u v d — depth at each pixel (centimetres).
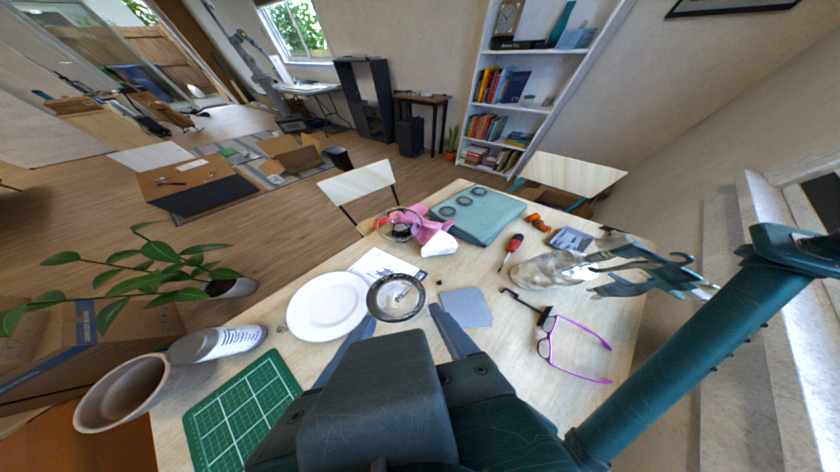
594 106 127.9
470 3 124.6
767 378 22.3
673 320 36.6
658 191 81.2
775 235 13.1
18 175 246.4
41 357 62.9
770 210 36.6
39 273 131.7
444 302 38.8
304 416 5.1
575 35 95.6
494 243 50.4
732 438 21.1
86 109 177.5
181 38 387.3
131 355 84.8
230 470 24.7
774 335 22.8
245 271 126.3
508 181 191.7
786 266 12.6
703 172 66.3
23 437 36.5
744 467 19.3
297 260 131.1
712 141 78.2
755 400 21.8
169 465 25.4
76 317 75.0
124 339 78.7
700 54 91.4
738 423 21.5
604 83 117.1
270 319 38.5
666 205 68.4
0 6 273.7
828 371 19.6
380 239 53.0
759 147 54.4
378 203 173.9
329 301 40.3
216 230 156.2
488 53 122.2
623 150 136.9
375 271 45.4
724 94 95.9
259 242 144.7
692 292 18.5
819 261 11.6
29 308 51.8
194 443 26.6
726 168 58.5
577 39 96.0
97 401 24.5
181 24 360.4
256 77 243.0
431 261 47.1
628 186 115.7
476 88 143.7
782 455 18.3
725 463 20.2
